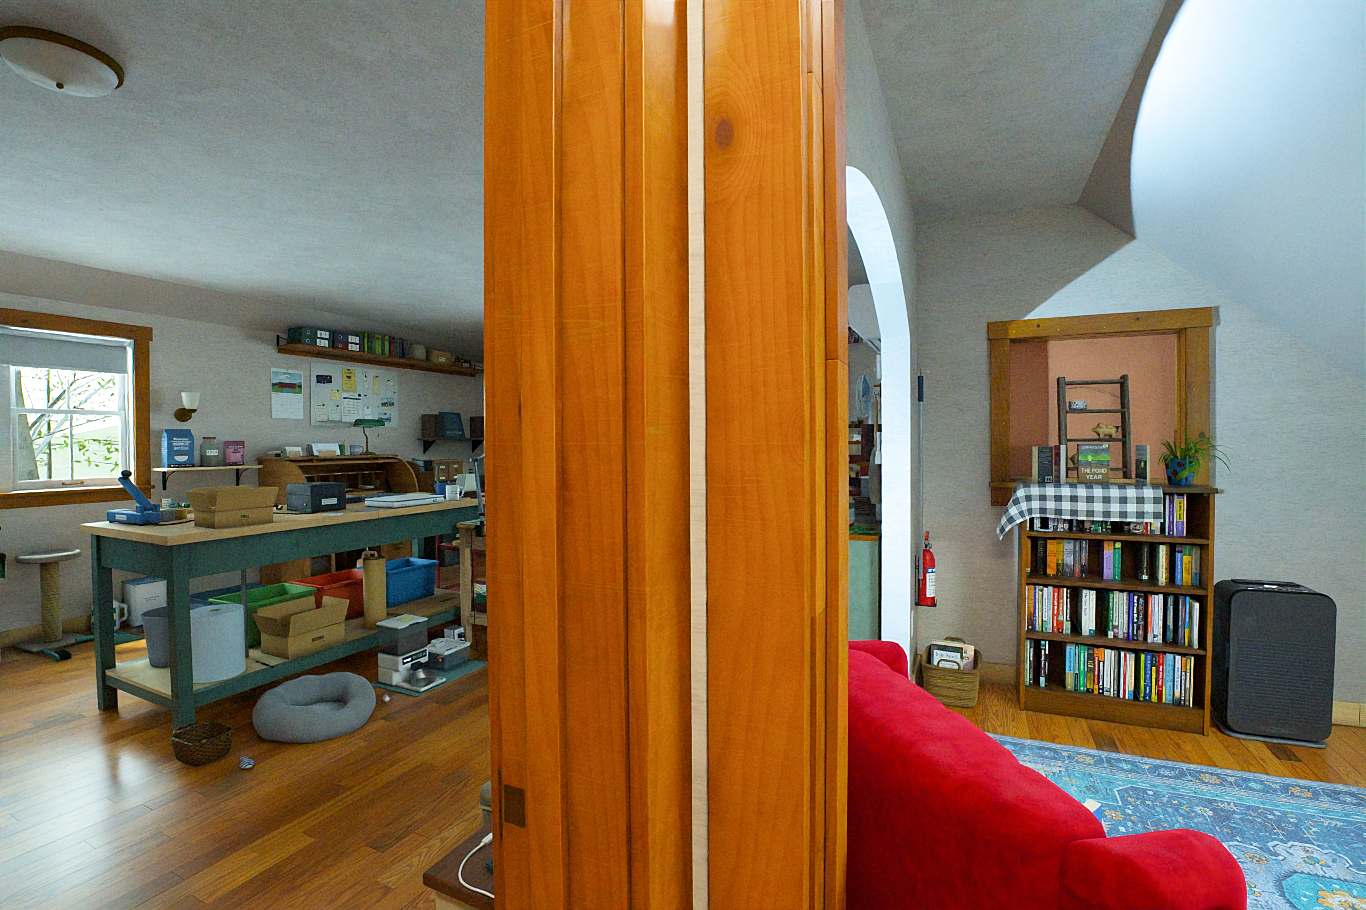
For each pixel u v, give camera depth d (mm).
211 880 1675
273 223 3136
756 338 527
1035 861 548
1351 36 1268
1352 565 2512
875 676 895
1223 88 1666
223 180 2597
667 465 510
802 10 510
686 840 544
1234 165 1917
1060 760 2319
